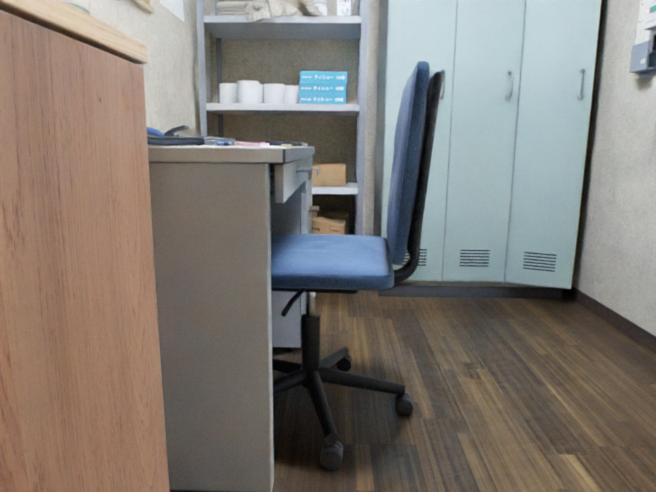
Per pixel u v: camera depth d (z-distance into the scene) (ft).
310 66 8.757
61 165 1.423
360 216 7.976
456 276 7.688
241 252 2.964
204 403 3.166
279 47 8.703
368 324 6.610
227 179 2.880
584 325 6.638
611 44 6.757
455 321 6.756
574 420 4.297
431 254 7.626
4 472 1.181
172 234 2.950
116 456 1.809
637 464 3.683
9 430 1.201
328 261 3.635
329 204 9.237
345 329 6.420
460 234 7.556
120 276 1.833
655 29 5.426
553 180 7.158
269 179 2.975
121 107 1.816
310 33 8.140
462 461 3.726
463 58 7.051
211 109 7.698
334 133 8.980
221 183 2.885
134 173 1.946
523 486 3.445
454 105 7.182
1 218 1.167
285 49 8.708
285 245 4.286
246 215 2.919
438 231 7.553
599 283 7.023
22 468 1.252
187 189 2.895
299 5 7.416
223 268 2.986
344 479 3.512
